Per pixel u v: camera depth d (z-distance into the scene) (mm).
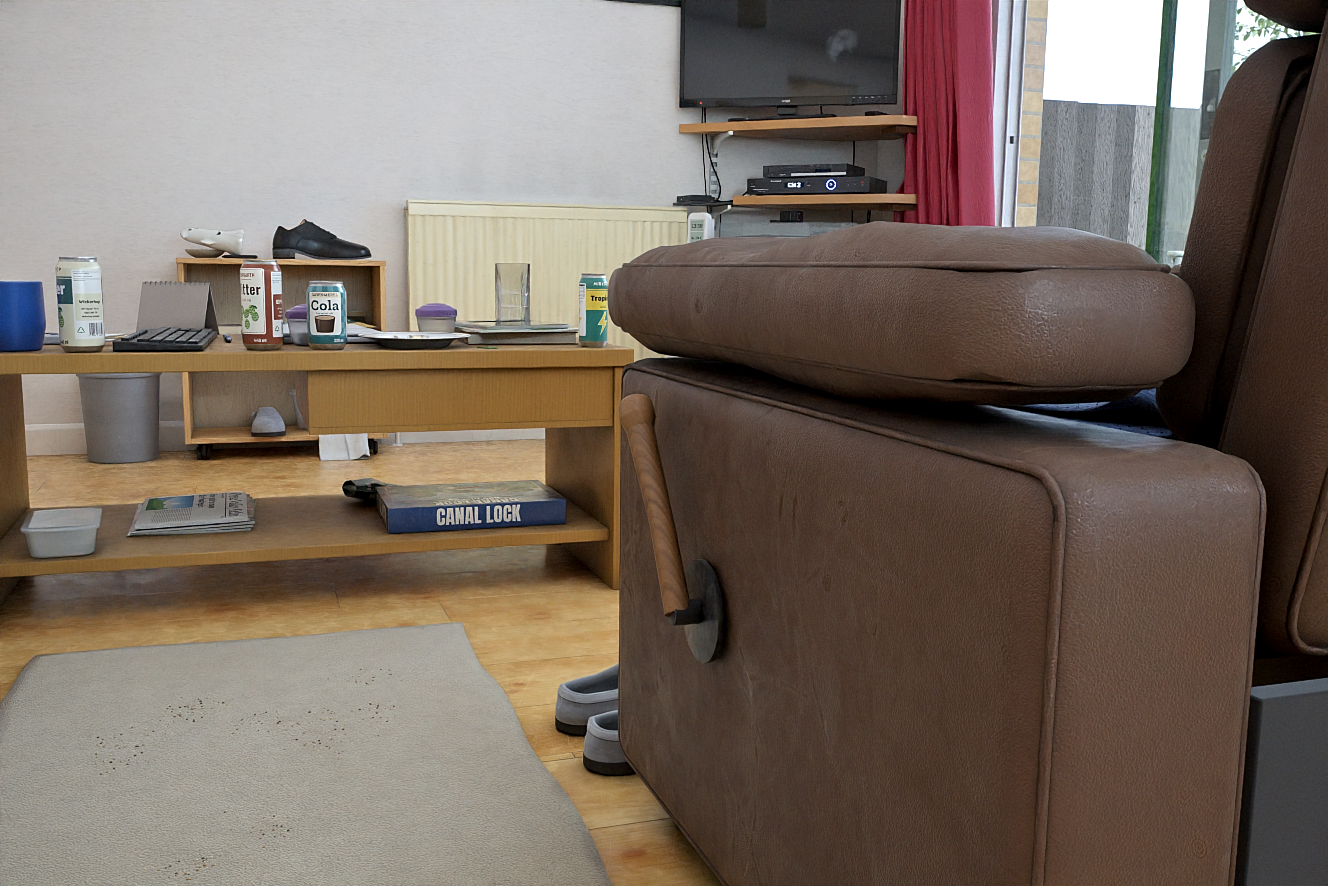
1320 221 648
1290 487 674
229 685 1708
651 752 1227
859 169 4168
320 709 1620
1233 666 649
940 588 697
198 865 1195
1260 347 690
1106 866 640
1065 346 657
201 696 1663
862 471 785
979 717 665
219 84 3782
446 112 4016
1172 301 678
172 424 3870
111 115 3697
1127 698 628
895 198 3965
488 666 1820
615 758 1428
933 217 3919
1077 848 632
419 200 3944
